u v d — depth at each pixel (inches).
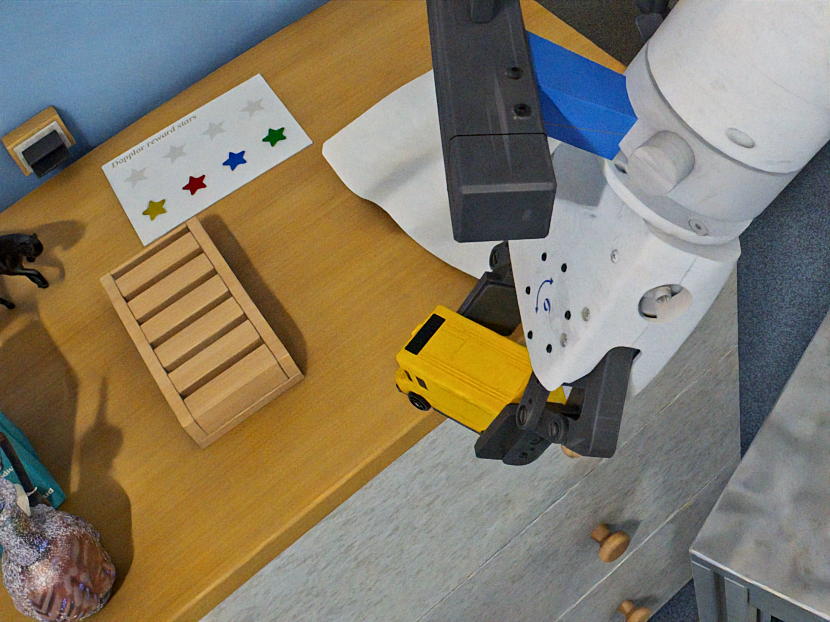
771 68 13.70
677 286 16.47
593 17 79.32
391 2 34.04
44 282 25.66
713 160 14.61
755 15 13.46
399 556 28.19
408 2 34.06
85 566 20.07
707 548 25.18
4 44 26.08
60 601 19.47
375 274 27.43
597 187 16.16
